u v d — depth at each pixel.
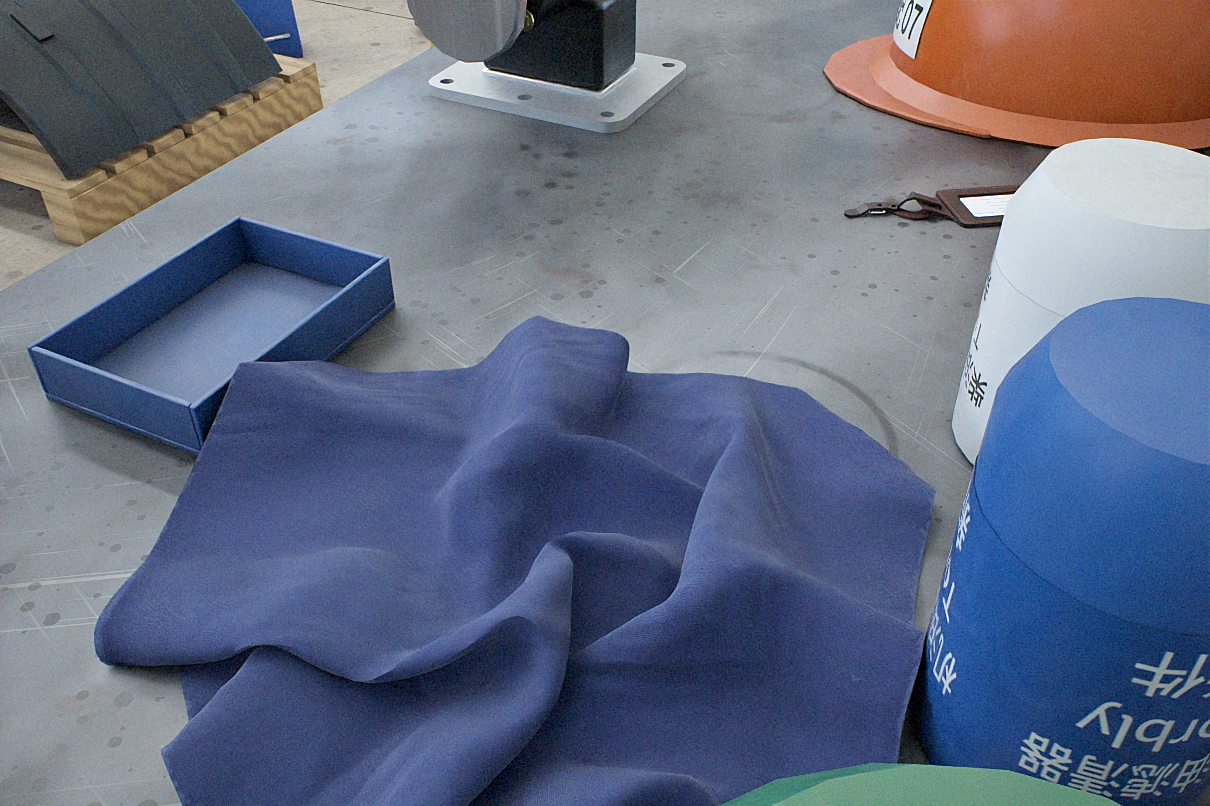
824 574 0.414
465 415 0.495
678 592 0.363
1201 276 0.379
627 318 0.562
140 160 2.359
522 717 0.340
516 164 0.704
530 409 0.440
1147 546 0.252
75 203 2.238
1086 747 0.296
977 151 0.723
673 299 0.577
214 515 0.442
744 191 0.676
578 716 0.364
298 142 0.729
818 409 0.496
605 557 0.402
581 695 0.364
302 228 0.636
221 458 0.454
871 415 0.499
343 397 0.474
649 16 0.933
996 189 0.673
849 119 0.763
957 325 0.558
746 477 0.423
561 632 0.354
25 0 2.297
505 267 0.602
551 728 0.363
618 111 0.753
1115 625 0.269
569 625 0.363
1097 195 0.394
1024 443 0.275
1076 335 0.285
